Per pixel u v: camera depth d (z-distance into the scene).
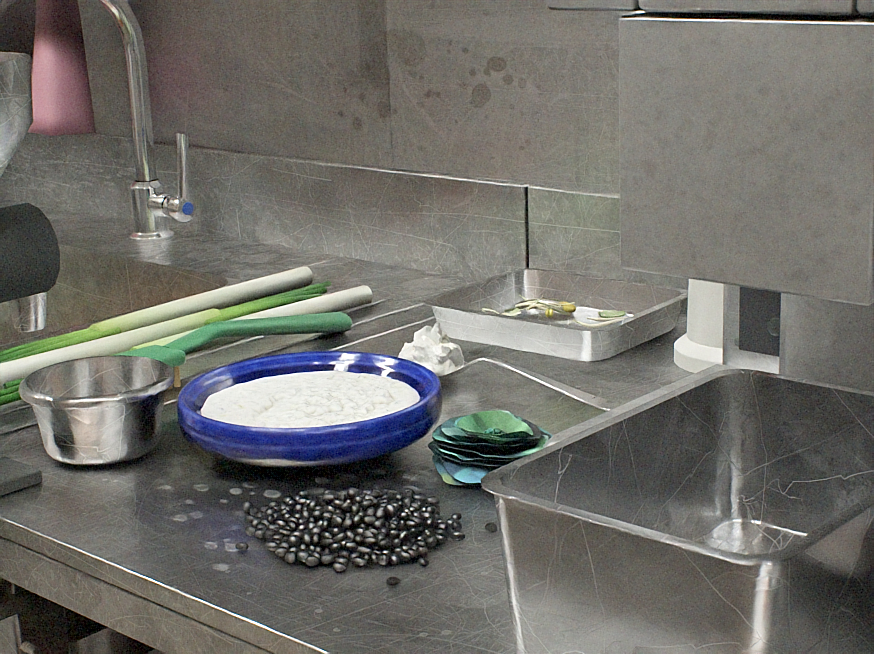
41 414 1.010
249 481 0.985
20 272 0.950
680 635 0.661
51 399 0.990
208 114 1.748
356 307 1.405
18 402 1.167
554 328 1.220
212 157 1.738
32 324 0.986
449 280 1.505
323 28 1.593
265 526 0.897
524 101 1.435
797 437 0.859
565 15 1.381
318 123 1.629
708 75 0.704
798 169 0.684
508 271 1.402
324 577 0.838
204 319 1.336
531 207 1.439
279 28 1.637
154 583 0.841
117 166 1.864
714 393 0.866
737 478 0.883
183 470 1.009
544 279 1.398
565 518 0.687
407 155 1.552
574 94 1.394
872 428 0.827
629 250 0.756
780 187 0.692
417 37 1.507
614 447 0.797
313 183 1.635
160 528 0.914
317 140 1.636
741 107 0.696
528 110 1.434
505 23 1.430
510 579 0.725
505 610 0.790
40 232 0.961
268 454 0.953
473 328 1.278
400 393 1.047
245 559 0.865
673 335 1.284
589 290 1.368
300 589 0.824
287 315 1.346
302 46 1.620
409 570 0.843
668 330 1.293
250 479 0.989
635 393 1.135
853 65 0.655
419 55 1.511
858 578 0.694
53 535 0.909
